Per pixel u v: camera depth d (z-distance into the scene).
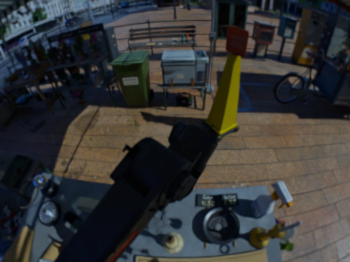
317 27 2.689
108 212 0.146
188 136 0.235
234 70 1.388
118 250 0.139
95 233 0.136
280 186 0.395
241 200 0.581
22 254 0.351
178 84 2.099
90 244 0.130
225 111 1.662
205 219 0.511
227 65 1.415
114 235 0.132
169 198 0.170
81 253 0.126
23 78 2.238
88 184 0.681
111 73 2.644
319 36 2.837
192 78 2.011
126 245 0.150
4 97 2.509
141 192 0.165
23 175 0.782
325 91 1.995
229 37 1.298
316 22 2.604
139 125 2.220
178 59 1.845
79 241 0.134
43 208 0.531
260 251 0.408
